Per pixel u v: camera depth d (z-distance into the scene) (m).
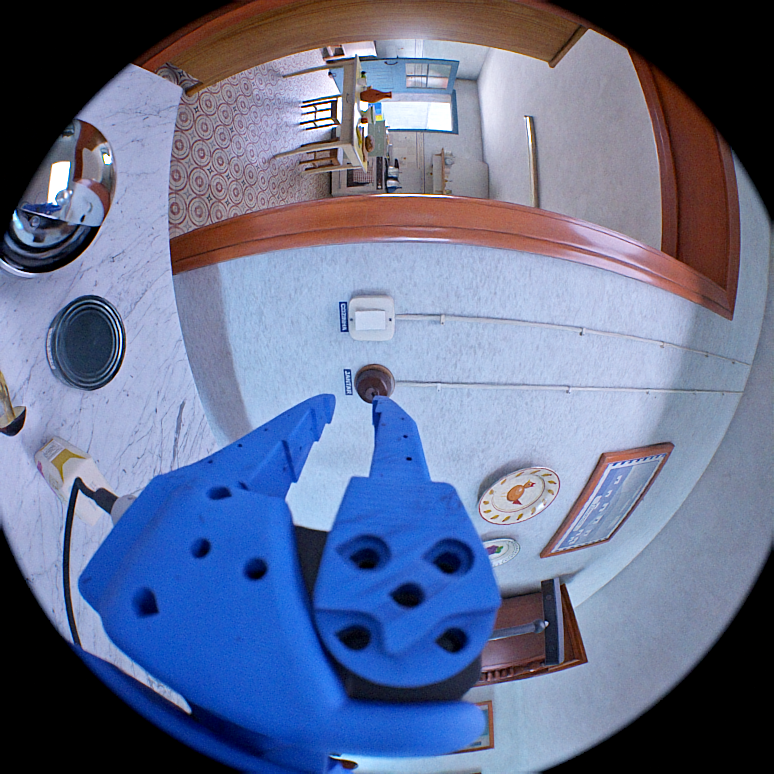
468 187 3.167
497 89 1.869
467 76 2.315
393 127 5.252
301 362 0.422
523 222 0.293
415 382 0.426
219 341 0.413
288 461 0.070
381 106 3.951
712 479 0.461
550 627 0.257
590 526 0.587
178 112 0.531
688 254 0.346
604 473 0.485
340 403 0.452
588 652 0.759
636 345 0.361
